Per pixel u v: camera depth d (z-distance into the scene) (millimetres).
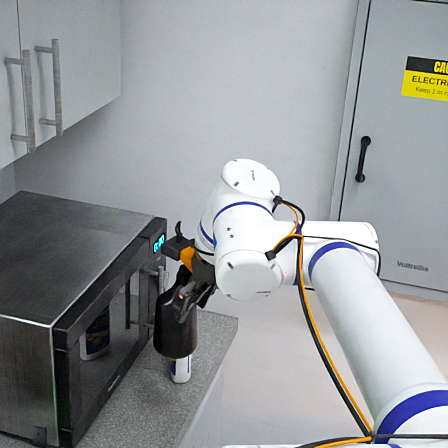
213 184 1706
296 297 1770
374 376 747
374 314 837
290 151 1615
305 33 1496
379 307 852
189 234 1784
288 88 1556
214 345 1723
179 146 1690
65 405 1326
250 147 1639
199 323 1802
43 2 1227
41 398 1336
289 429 1951
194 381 1599
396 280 1561
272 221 1100
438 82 1362
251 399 1946
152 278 1641
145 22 1587
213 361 1668
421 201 1470
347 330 849
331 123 1560
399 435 595
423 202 1470
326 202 1641
